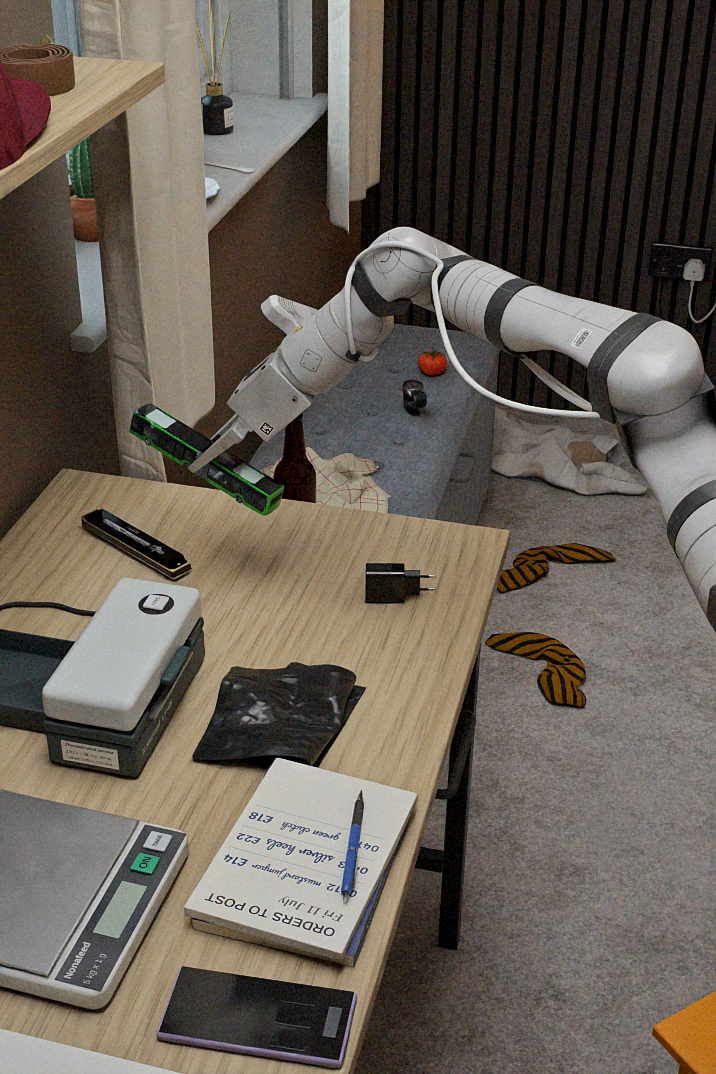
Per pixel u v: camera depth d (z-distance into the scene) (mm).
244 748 1416
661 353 1200
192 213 1985
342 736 1459
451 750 1962
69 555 1740
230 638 1599
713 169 3284
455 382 2839
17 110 1275
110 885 1245
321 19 2938
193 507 1839
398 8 3265
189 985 1173
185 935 1231
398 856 1315
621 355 1213
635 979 2129
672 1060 2006
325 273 3273
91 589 1678
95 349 1941
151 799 1376
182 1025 1139
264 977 1194
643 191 3341
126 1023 1152
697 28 3119
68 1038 1138
